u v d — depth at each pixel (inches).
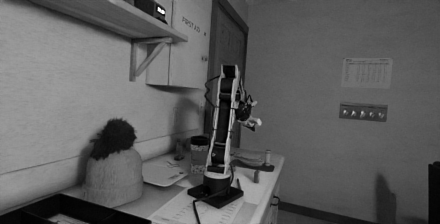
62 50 28.74
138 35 36.78
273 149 103.03
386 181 86.80
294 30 99.02
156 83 42.70
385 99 86.65
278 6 101.52
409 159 84.02
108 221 20.25
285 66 100.63
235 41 93.51
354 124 90.68
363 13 89.10
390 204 86.39
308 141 97.31
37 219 19.74
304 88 97.71
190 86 48.30
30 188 25.77
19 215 20.43
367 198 89.24
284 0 99.41
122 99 38.66
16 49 24.26
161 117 49.46
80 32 30.77
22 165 25.61
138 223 20.25
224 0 75.98
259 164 45.12
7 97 23.85
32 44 25.61
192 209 26.43
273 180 38.40
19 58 24.57
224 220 24.51
